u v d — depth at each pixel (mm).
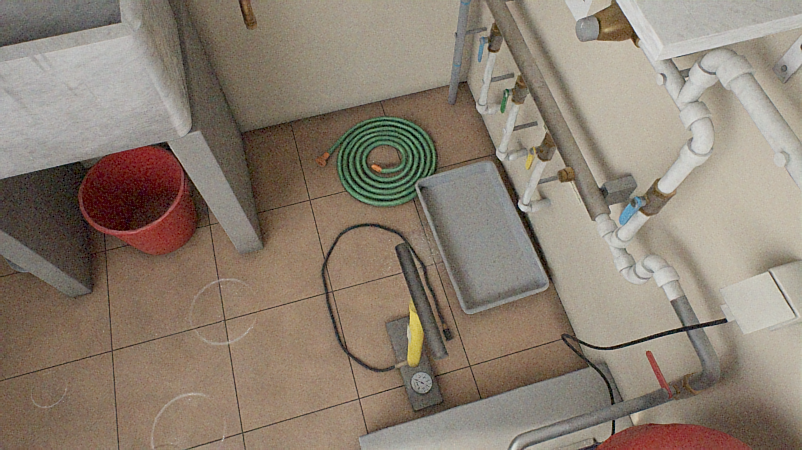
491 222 1660
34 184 1400
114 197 1585
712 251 881
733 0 462
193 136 1114
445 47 1722
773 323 690
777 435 842
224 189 1307
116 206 1598
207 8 1362
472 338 1515
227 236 1646
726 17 454
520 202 1418
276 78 1636
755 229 781
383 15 1539
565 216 1389
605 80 1057
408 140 1773
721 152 807
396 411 1434
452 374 1474
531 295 1567
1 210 1228
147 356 1494
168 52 1026
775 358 806
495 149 1777
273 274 1595
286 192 1709
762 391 850
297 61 1600
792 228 718
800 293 695
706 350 827
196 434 1410
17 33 1141
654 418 1204
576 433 1298
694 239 918
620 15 775
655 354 1132
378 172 1740
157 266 1605
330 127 1813
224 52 1497
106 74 899
